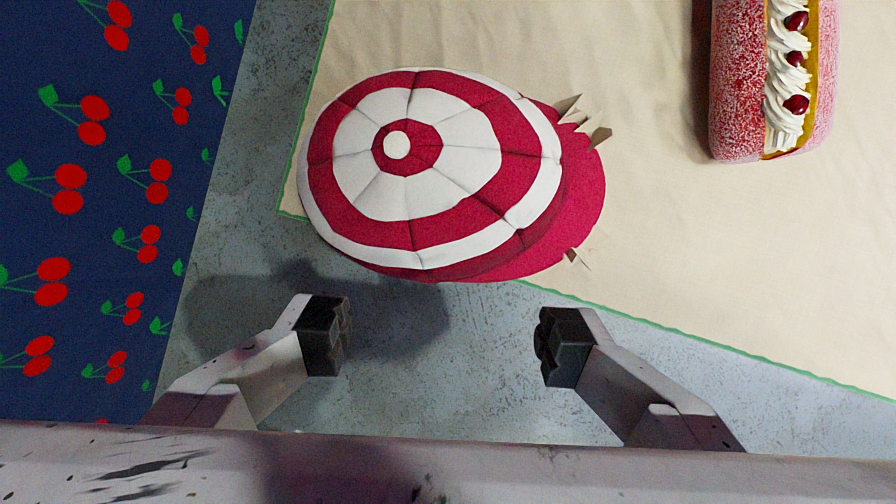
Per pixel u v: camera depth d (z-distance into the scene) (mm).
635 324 279
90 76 206
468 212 186
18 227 194
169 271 301
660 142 274
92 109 212
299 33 304
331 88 301
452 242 199
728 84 237
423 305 297
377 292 301
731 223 270
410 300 298
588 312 90
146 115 244
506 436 292
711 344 273
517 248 235
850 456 265
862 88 259
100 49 207
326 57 301
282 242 309
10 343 206
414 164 179
